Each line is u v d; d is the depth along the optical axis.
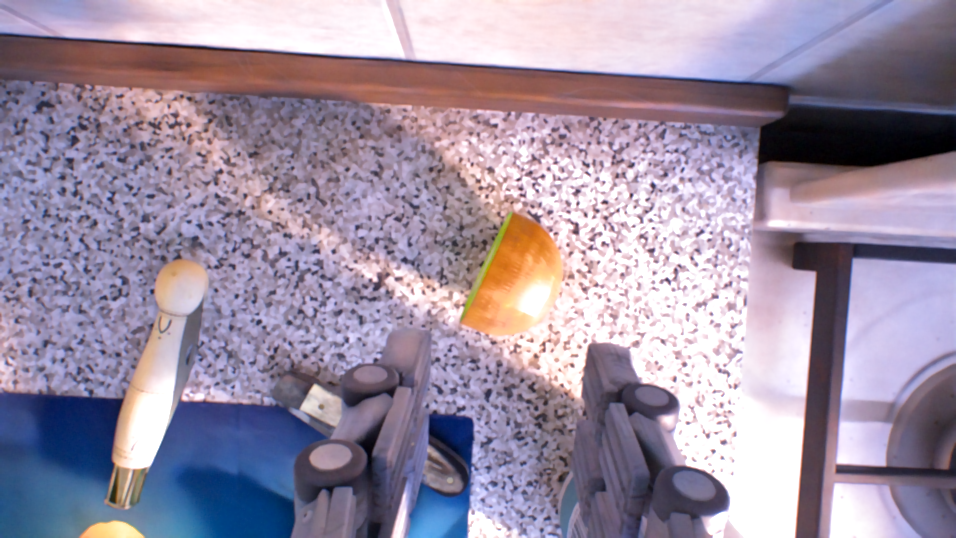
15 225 0.283
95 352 0.287
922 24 0.191
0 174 0.282
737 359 0.295
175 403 0.275
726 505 0.118
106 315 0.286
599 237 0.290
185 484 0.290
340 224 0.287
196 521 0.291
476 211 0.288
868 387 0.340
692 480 0.124
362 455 0.125
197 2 0.208
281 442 0.290
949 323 0.340
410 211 0.288
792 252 0.336
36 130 0.282
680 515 0.116
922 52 0.216
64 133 0.282
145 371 0.265
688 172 0.290
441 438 0.292
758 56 0.230
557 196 0.289
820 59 0.229
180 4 0.211
